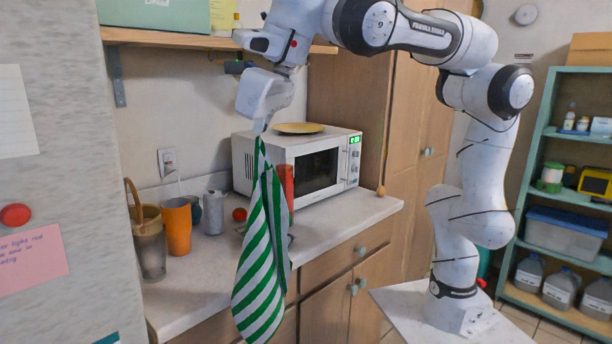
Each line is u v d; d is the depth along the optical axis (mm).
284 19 525
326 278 1188
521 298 2095
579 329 1875
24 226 397
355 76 1535
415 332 912
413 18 514
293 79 648
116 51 1091
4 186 375
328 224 1222
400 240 1865
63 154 408
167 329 734
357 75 1526
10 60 355
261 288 711
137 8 898
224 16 1338
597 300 1907
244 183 1428
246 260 705
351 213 1318
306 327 1169
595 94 1876
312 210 1338
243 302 732
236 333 922
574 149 1993
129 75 1142
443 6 1572
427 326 934
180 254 995
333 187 1449
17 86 363
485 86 691
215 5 1300
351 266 1339
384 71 1425
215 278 901
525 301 2068
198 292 845
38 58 371
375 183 1579
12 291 403
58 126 398
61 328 453
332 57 1606
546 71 2020
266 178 677
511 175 2271
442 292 903
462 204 821
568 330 1959
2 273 392
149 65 1180
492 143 773
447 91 784
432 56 593
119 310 506
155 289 853
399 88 1456
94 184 441
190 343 814
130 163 1212
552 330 1957
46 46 373
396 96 1453
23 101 370
